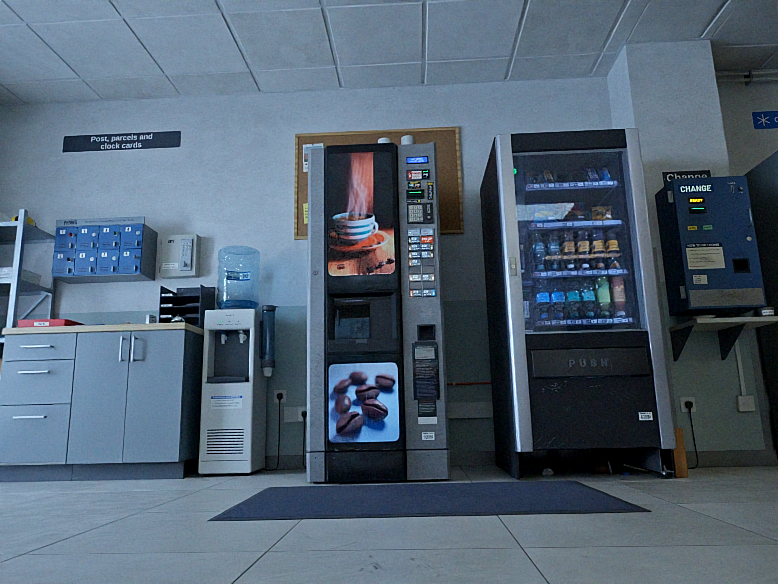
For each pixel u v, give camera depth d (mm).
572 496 2283
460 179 4101
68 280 4010
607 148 3116
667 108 3750
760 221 3678
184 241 4038
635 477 2907
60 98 4344
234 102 4336
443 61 4004
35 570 1381
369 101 4282
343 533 1722
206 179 4222
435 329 3064
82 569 1380
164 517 2074
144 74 4079
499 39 3777
